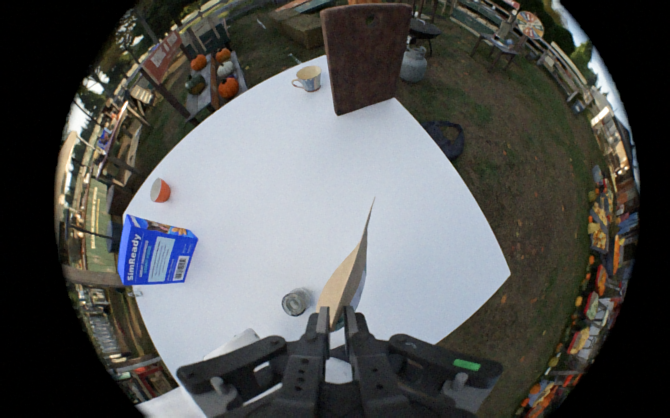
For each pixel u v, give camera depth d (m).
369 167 0.580
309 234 0.535
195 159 0.626
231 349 0.198
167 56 0.595
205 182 0.594
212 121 0.675
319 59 0.741
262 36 2.249
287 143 0.614
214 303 0.481
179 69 2.414
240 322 0.466
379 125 0.619
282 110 0.656
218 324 0.460
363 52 0.393
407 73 1.539
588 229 1.088
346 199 0.557
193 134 0.667
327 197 0.560
